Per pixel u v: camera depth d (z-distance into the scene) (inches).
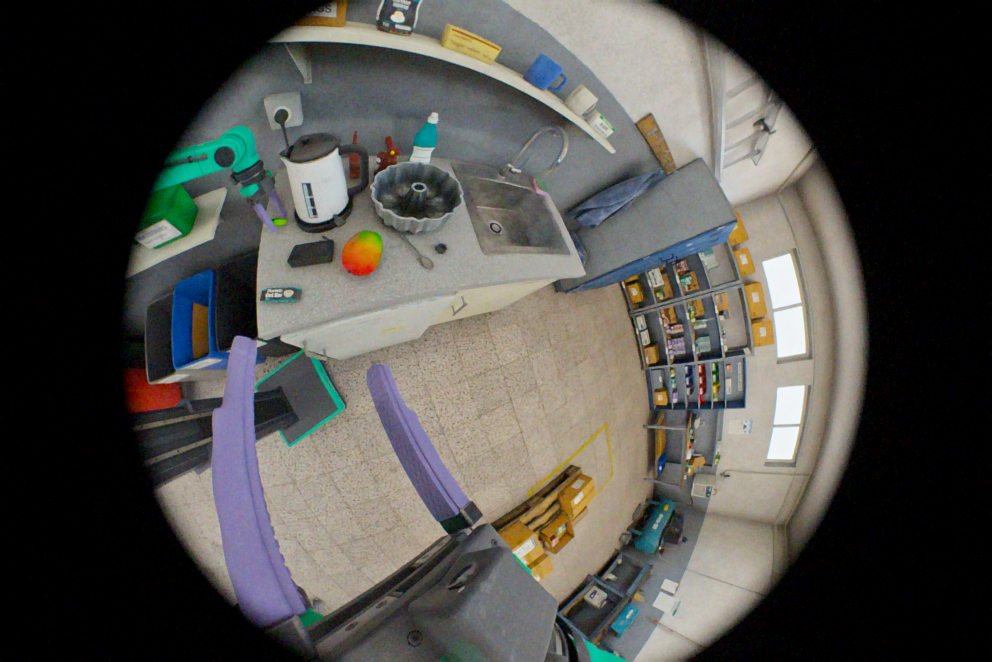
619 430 94.57
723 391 75.87
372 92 9.00
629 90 11.35
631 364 109.82
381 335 31.20
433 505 3.05
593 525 76.64
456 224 22.72
